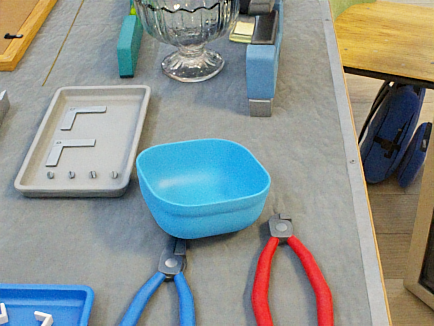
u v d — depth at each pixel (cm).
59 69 78.7
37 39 85.4
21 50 81.3
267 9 61.6
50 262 53.5
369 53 168.0
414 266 156.9
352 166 61.3
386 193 193.8
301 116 68.1
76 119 69.2
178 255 51.9
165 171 58.2
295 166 61.7
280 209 57.1
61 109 70.7
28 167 61.7
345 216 55.9
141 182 53.3
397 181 194.1
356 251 52.6
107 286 51.1
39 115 70.9
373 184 197.4
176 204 49.3
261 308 47.2
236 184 58.4
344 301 48.7
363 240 53.7
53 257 53.9
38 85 76.0
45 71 78.5
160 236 55.2
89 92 72.0
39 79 77.1
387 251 175.4
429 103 230.1
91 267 52.8
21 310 49.1
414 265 156.8
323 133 65.6
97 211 58.1
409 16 183.7
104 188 58.1
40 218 57.8
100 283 51.4
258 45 66.0
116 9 91.3
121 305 49.5
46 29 87.6
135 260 53.2
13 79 77.4
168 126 68.0
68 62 79.9
